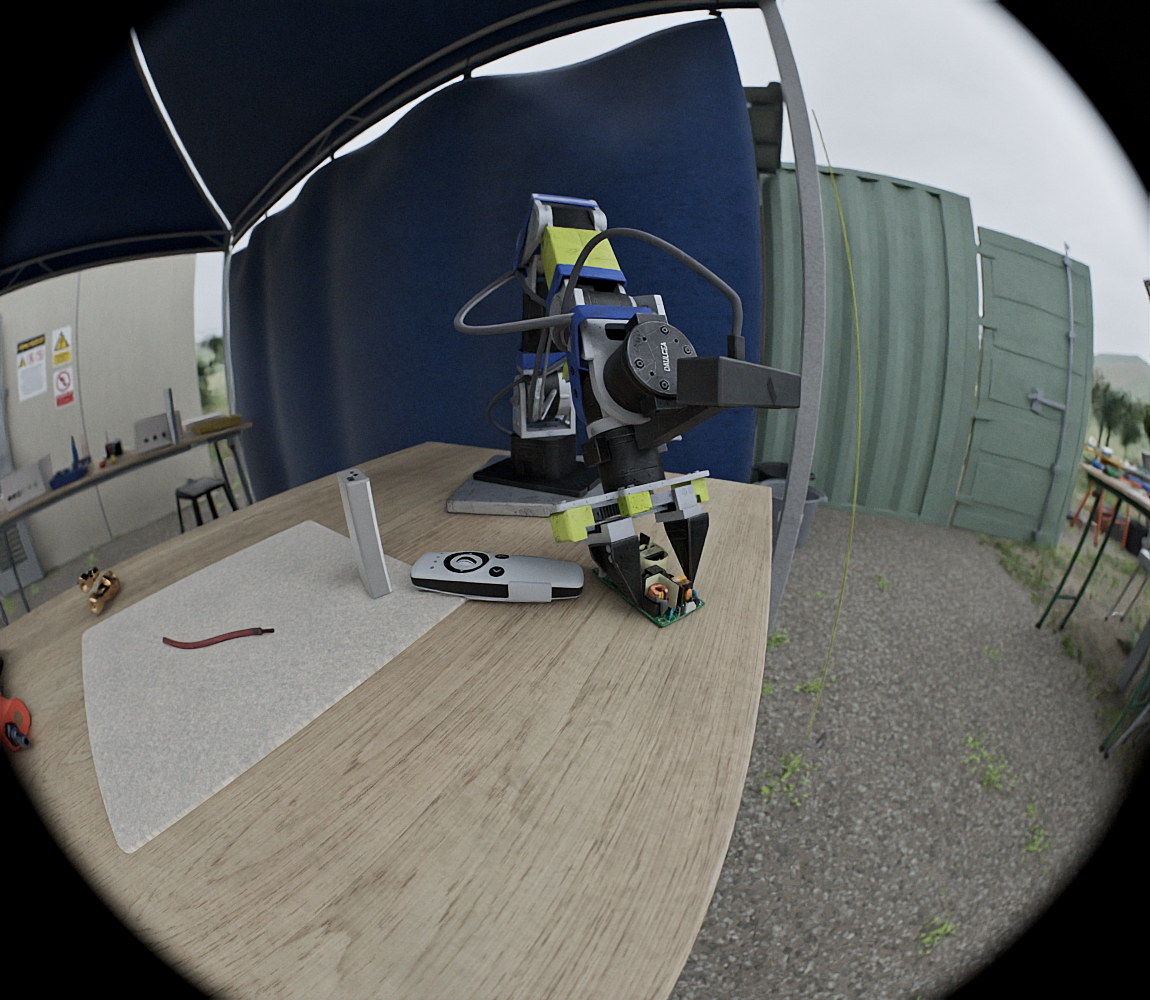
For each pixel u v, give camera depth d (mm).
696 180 556
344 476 296
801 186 488
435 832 133
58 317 821
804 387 610
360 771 159
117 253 825
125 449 1124
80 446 1296
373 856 111
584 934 86
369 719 197
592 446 316
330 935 60
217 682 183
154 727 120
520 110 636
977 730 646
